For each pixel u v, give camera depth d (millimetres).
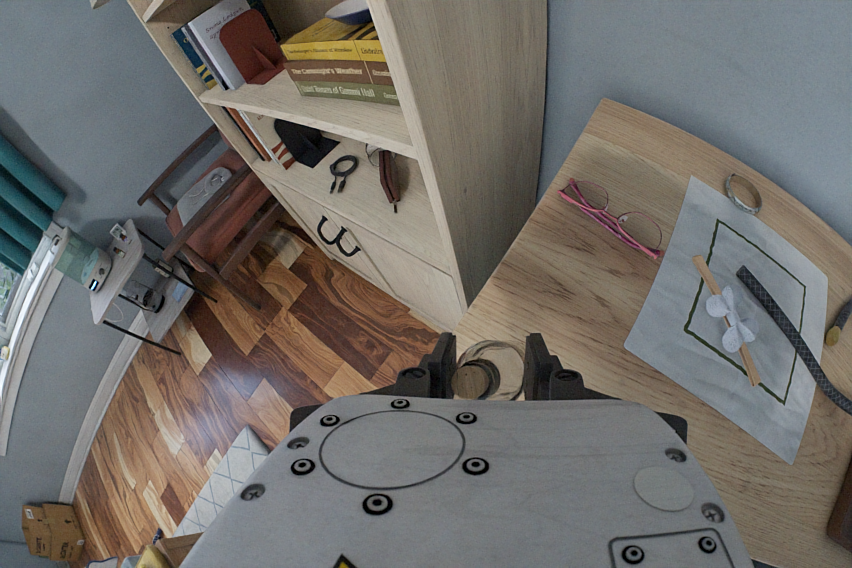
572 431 61
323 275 1410
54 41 423
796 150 235
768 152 281
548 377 114
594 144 368
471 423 69
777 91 207
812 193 248
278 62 555
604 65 389
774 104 224
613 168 345
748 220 273
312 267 1443
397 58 214
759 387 195
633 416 65
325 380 1184
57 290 911
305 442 65
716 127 329
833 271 204
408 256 646
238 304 1439
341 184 722
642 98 391
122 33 695
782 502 128
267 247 1567
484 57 292
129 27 706
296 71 385
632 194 323
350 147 796
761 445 169
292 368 1231
